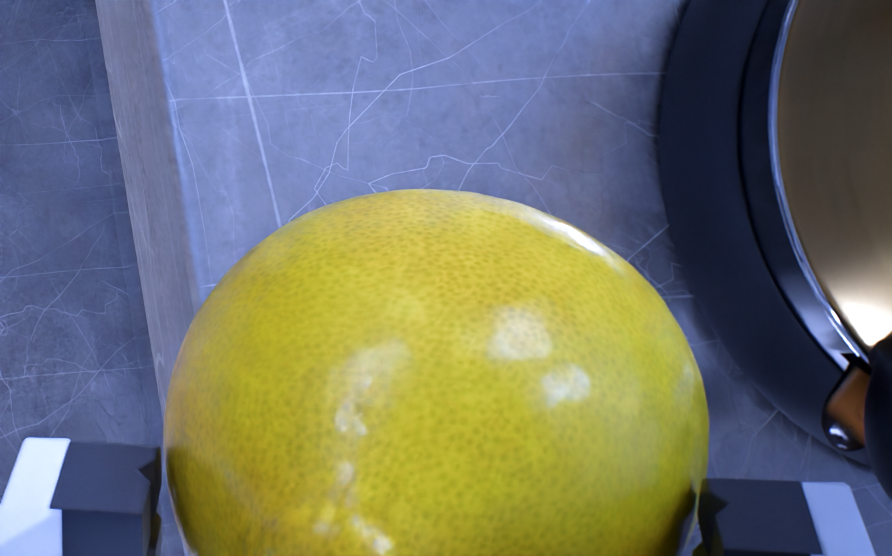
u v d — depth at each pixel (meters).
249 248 0.492
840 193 0.451
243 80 0.496
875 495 0.517
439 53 0.507
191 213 0.491
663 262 0.512
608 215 0.511
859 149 0.443
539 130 0.510
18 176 1.142
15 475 0.223
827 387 0.498
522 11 0.512
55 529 0.216
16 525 0.213
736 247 0.497
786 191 0.471
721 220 0.498
